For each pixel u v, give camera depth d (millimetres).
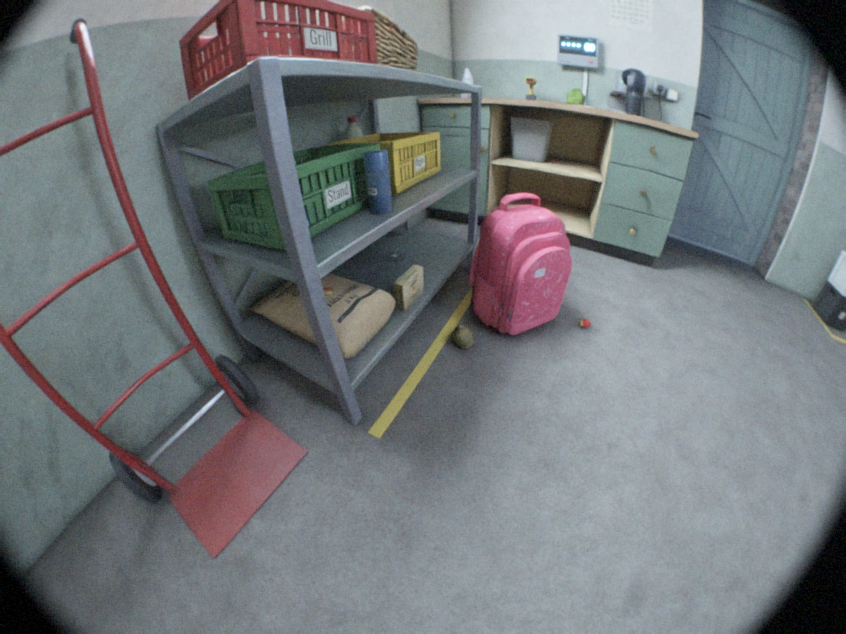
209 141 682
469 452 716
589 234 1544
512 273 900
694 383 764
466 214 1955
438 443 745
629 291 1255
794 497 291
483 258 1012
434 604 410
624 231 1385
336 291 843
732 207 1411
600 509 527
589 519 514
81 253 449
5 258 263
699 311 1079
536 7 1248
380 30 641
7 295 279
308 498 619
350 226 666
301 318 794
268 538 522
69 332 446
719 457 523
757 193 1211
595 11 1079
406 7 1152
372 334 843
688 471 529
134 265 594
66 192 373
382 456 721
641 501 511
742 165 1203
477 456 704
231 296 927
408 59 746
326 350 608
